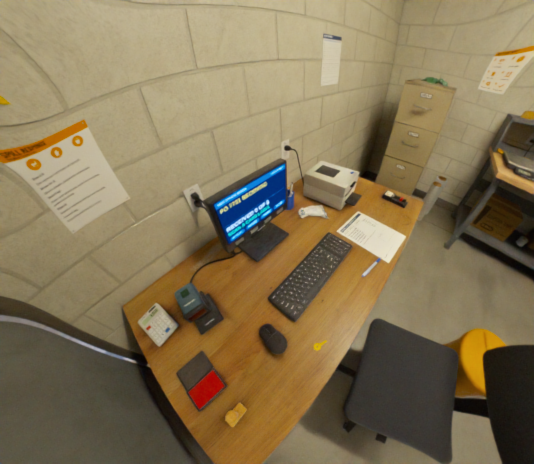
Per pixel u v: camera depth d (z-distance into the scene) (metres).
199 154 0.695
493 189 1.131
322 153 1.403
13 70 0.256
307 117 1.066
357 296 0.681
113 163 0.488
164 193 0.662
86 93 0.345
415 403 0.585
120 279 0.667
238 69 0.628
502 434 0.405
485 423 0.750
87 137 0.399
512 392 0.419
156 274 0.795
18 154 0.293
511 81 1.050
